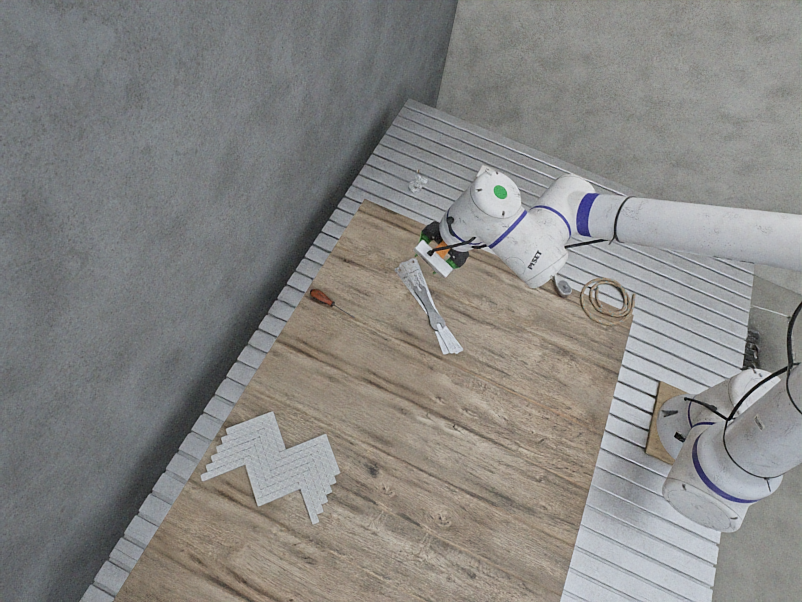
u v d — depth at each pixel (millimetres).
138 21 716
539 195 1739
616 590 1220
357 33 1425
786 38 1857
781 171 2264
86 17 638
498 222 976
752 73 2000
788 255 786
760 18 1843
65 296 813
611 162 2606
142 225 917
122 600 1097
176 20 782
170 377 1266
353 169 1917
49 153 674
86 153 731
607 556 1242
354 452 1291
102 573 1116
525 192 1749
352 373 1384
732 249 840
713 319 1586
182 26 799
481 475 1298
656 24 2008
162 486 1209
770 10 1811
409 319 1475
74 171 725
